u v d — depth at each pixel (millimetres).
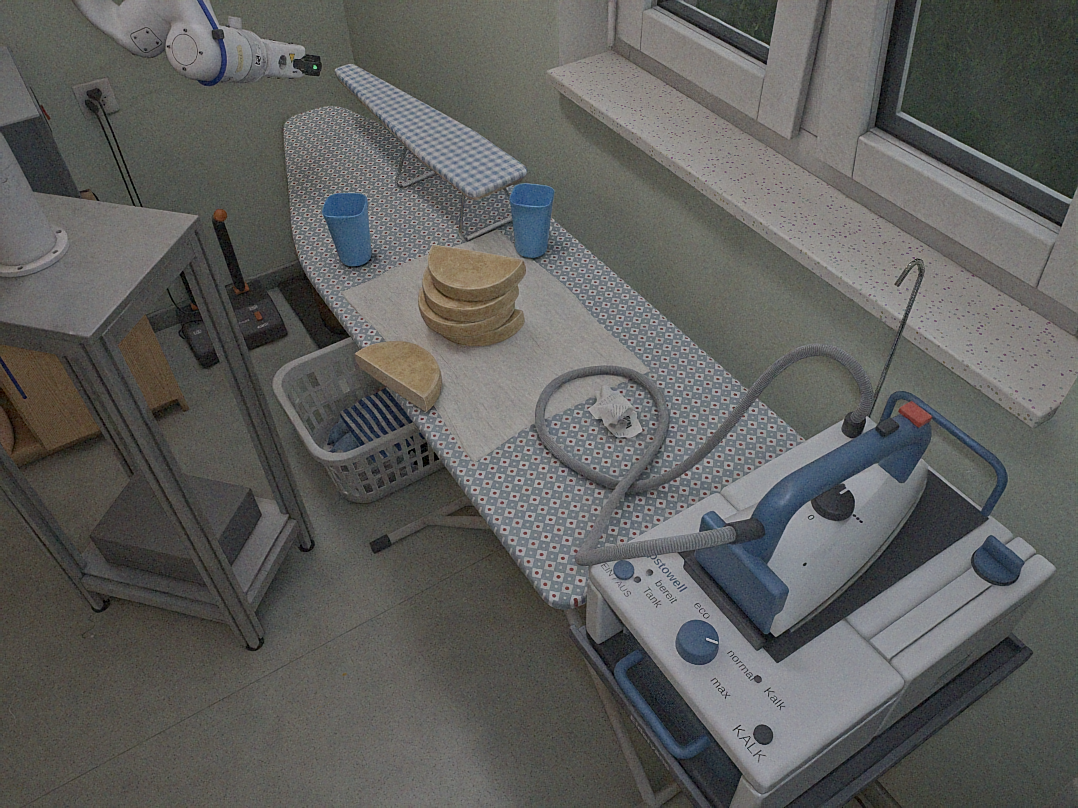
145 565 1845
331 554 2065
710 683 746
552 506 1032
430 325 1206
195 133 2340
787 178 1276
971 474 1106
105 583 1862
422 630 1921
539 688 1822
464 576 2014
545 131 1683
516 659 1868
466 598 1974
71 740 1771
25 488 1672
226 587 1707
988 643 858
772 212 1218
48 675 1870
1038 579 808
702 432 1106
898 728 866
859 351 1189
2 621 1964
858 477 811
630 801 1661
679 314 1541
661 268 1529
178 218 1412
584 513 1024
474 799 1671
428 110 1464
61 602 1994
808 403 1331
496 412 1138
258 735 1768
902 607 792
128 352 2169
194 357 2551
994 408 1032
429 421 1131
